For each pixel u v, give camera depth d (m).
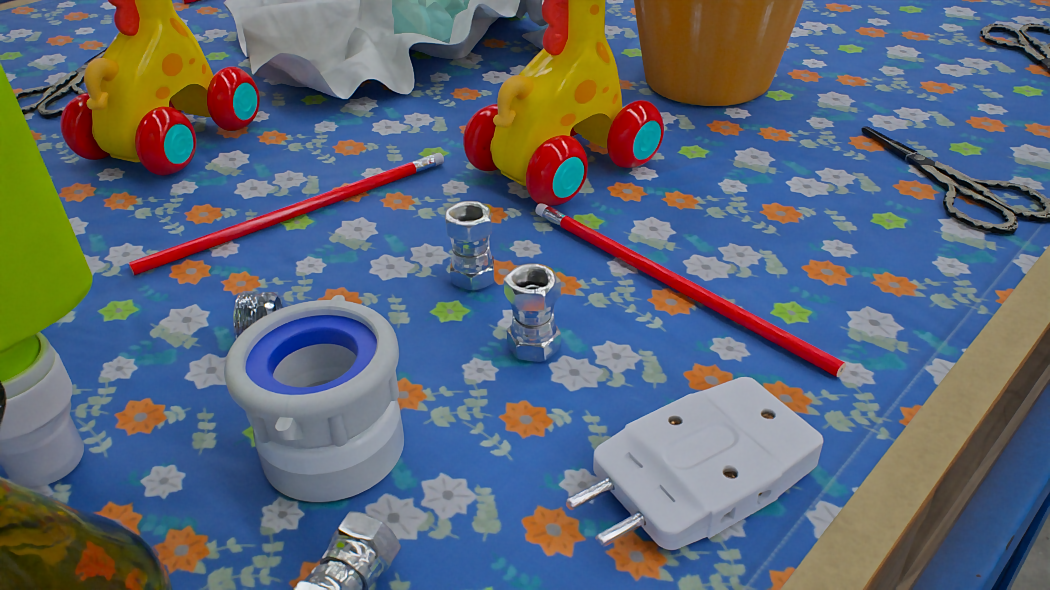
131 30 0.524
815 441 0.330
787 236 0.469
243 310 0.391
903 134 0.557
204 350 0.407
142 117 0.526
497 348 0.402
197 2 0.797
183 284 0.450
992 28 0.684
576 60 0.483
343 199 0.510
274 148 0.567
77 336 0.418
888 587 0.387
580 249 0.465
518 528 0.321
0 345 0.300
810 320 0.412
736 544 0.313
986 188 0.495
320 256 0.467
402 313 0.425
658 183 0.518
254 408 0.302
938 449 0.347
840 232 0.471
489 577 0.305
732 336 0.405
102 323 0.426
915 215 0.482
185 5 0.791
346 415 0.311
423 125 0.588
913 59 0.650
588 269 0.450
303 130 0.587
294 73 0.607
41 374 0.318
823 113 0.585
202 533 0.324
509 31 0.722
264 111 0.612
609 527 0.321
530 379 0.385
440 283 0.444
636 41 0.696
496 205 0.503
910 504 0.326
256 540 0.321
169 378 0.393
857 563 0.306
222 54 0.697
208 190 0.526
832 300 0.424
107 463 0.353
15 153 0.280
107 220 0.501
